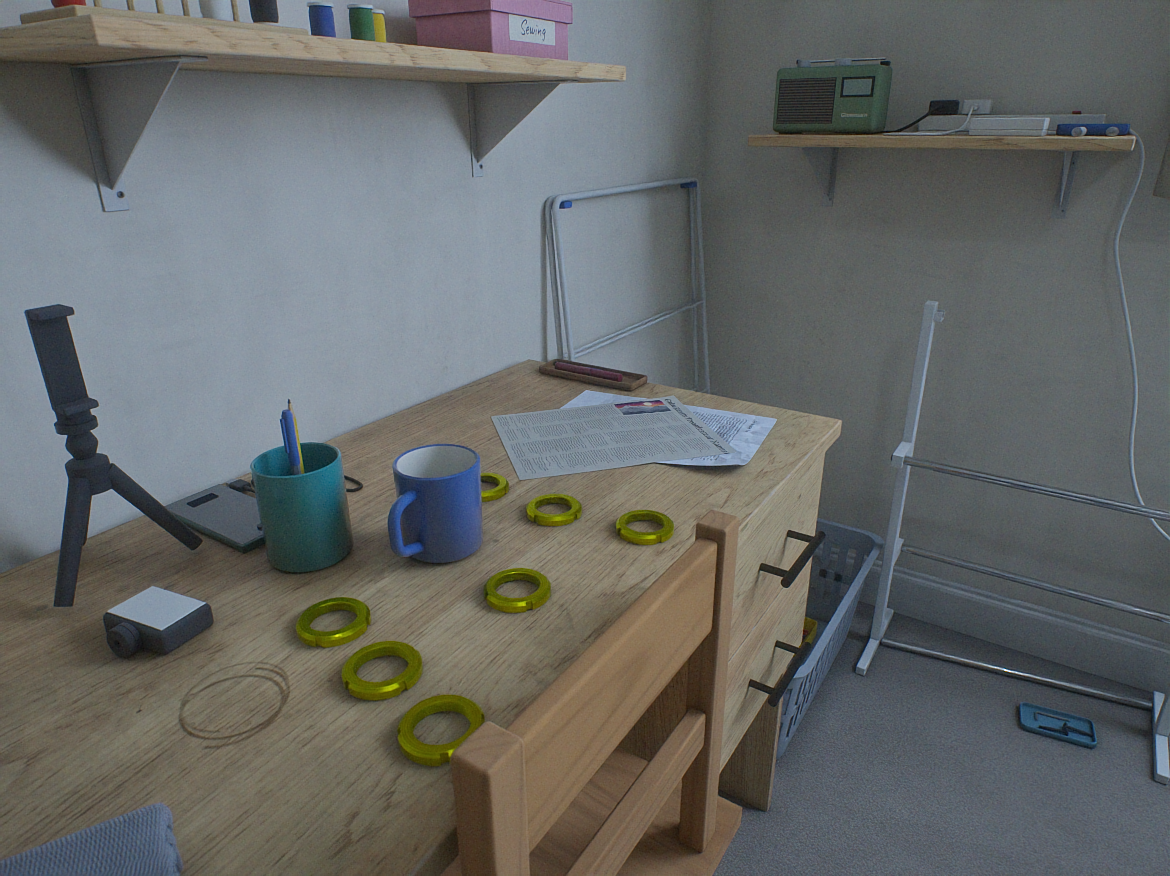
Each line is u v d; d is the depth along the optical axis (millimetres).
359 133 974
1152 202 1368
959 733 1511
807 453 959
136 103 676
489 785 398
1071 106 1388
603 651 501
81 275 739
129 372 796
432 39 946
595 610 656
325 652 606
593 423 1053
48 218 706
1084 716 1552
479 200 1184
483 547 754
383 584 695
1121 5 1306
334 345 1009
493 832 411
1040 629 1701
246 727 532
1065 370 1527
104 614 618
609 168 1469
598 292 1527
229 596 679
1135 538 1553
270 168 881
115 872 376
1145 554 1552
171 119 779
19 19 658
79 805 472
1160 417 1464
